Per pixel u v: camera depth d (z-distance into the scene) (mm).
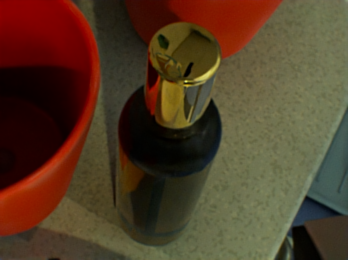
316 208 1282
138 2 328
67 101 313
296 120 364
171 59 193
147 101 215
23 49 311
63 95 315
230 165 350
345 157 1330
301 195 347
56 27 283
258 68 376
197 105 207
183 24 199
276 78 375
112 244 327
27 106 345
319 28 392
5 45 311
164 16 322
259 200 343
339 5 401
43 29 291
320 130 363
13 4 286
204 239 332
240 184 346
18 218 277
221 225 336
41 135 339
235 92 369
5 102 345
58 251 323
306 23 392
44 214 310
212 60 194
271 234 336
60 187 284
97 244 327
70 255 323
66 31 278
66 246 325
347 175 1311
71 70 290
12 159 330
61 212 332
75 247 325
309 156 356
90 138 350
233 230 335
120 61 371
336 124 367
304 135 361
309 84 375
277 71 376
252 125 361
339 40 389
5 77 334
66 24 275
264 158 353
